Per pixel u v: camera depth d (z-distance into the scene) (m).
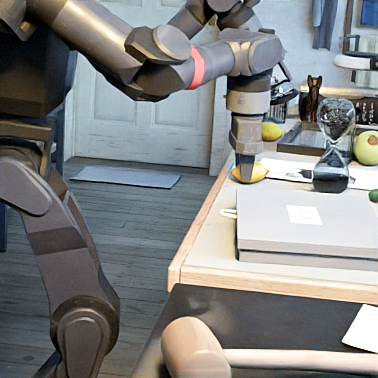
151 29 1.652
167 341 1.020
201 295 1.292
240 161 1.905
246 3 2.136
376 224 1.560
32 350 3.290
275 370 1.069
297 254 1.439
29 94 1.796
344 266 1.440
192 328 1.014
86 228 2.011
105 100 6.285
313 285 1.376
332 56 5.848
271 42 1.822
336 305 1.287
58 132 5.125
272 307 1.264
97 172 5.969
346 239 1.463
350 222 1.562
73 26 1.608
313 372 1.070
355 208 1.655
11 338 3.379
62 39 1.639
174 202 5.388
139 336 3.470
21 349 3.292
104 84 6.262
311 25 5.825
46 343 3.355
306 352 1.037
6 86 1.788
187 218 5.075
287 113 3.894
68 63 1.820
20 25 1.646
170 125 6.268
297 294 1.383
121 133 6.315
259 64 1.806
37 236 1.892
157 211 5.175
